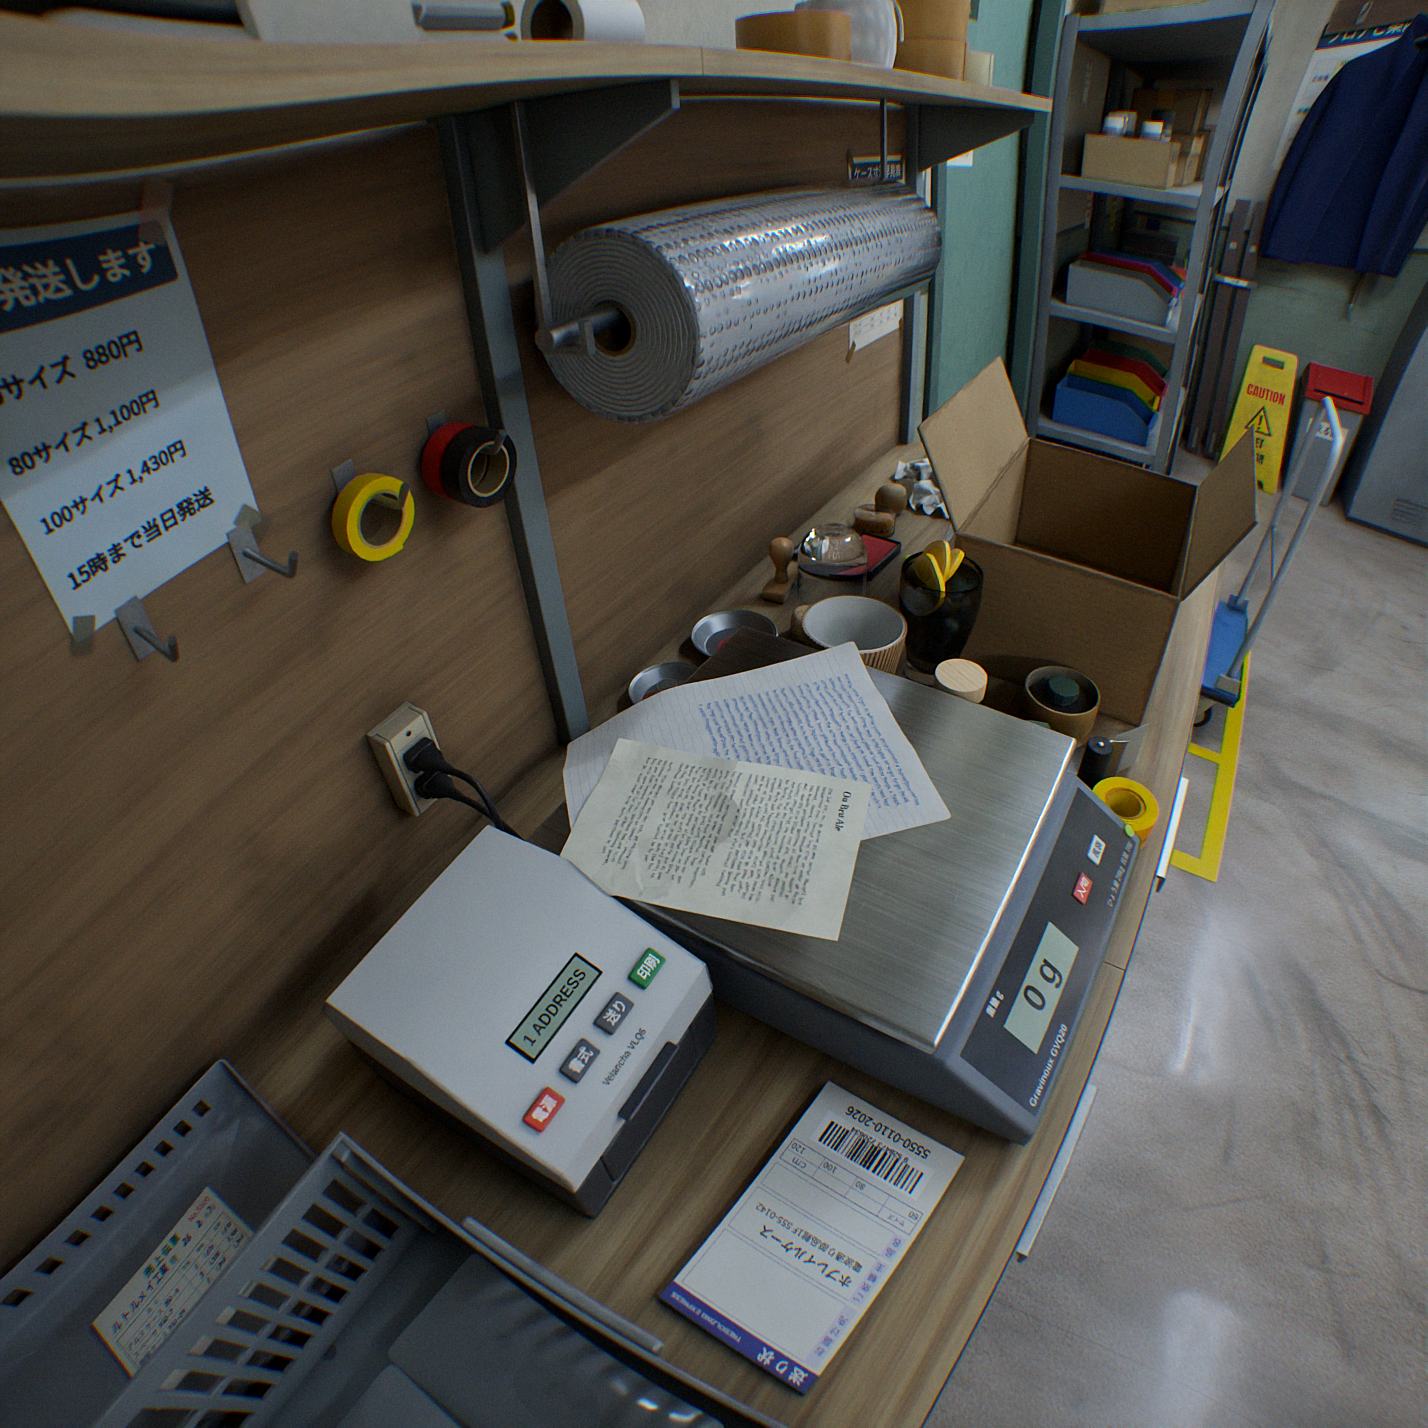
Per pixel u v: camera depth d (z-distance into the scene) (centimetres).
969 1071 50.2
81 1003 44.9
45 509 34.3
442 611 65.1
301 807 59.0
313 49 20.4
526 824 77.9
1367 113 216.9
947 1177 50.7
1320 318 268.1
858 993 50.7
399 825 69.2
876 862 58.2
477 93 29.7
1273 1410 88.6
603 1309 33.4
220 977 56.0
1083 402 213.7
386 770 64.5
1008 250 180.9
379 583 58.4
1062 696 78.3
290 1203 36.9
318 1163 38.5
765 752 66.9
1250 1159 116.0
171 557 42.6
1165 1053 134.1
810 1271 46.8
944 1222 49.0
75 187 29.9
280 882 59.2
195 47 18.0
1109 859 64.2
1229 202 261.2
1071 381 225.2
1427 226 231.7
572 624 80.5
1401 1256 100.1
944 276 144.2
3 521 32.7
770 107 72.7
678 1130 55.6
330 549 53.4
